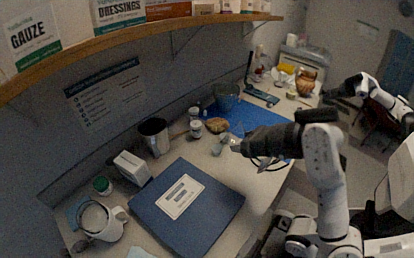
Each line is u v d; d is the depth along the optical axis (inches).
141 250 15.59
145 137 23.64
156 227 17.11
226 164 25.82
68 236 15.44
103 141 23.52
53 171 17.53
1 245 8.91
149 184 21.45
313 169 10.56
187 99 34.44
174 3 15.89
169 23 13.93
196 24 16.49
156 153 24.04
